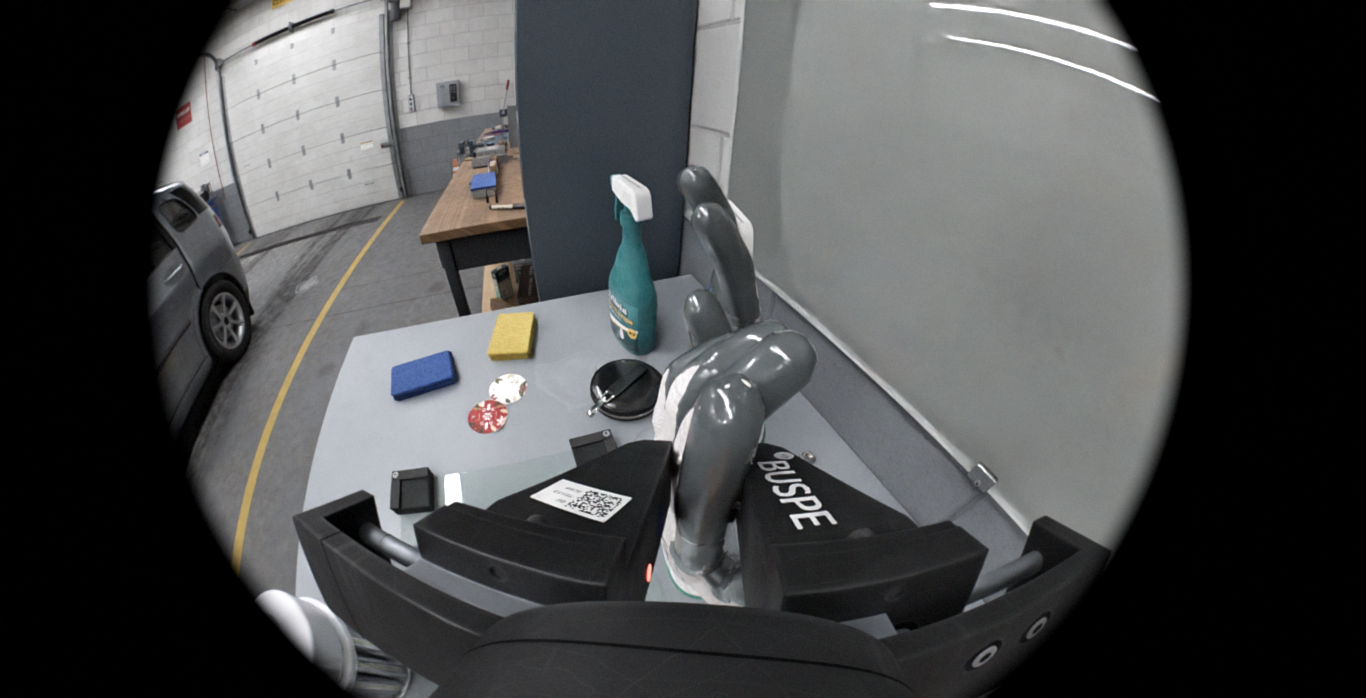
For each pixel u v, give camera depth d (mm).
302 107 2684
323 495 255
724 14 485
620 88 579
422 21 3053
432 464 346
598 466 91
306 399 1206
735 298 191
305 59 2375
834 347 432
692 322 166
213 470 574
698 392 116
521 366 516
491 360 520
